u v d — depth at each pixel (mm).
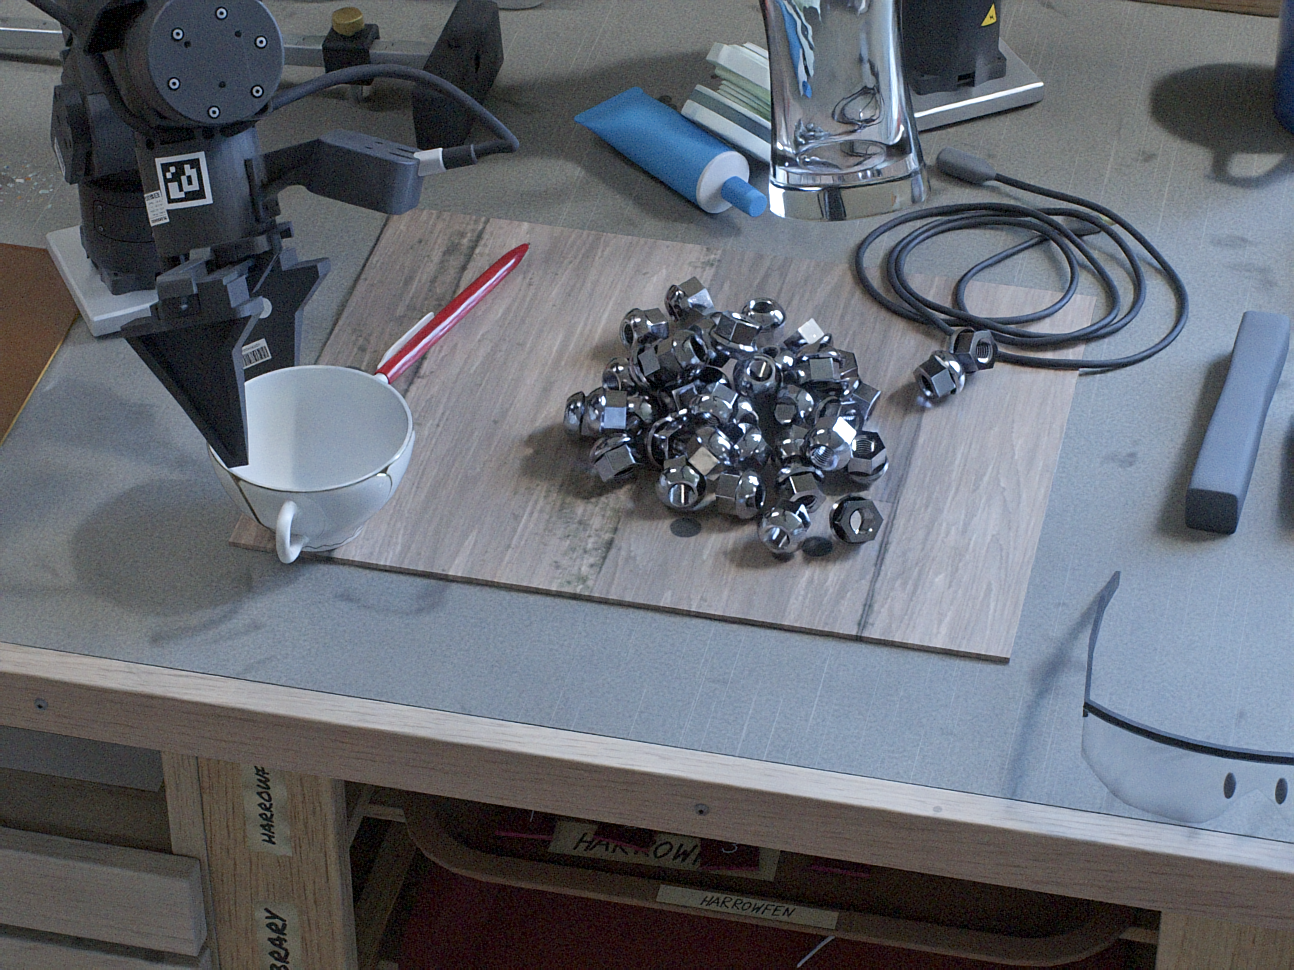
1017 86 2070
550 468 1832
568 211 2008
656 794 1676
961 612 1747
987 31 2054
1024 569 1770
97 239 1918
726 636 1740
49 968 1880
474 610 1755
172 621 1751
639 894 1774
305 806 1793
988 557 1777
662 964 1914
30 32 2108
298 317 1818
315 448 1815
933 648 1729
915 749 1679
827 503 1809
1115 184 2023
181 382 1729
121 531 1802
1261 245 1978
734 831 1679
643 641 1737
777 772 1668
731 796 1666
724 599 1755
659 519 1801
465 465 1834
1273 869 1619
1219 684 1711
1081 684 1712
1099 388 1884
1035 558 1781
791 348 1881
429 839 1804
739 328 1827
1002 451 1840
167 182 1733
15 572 1779
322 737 1703
